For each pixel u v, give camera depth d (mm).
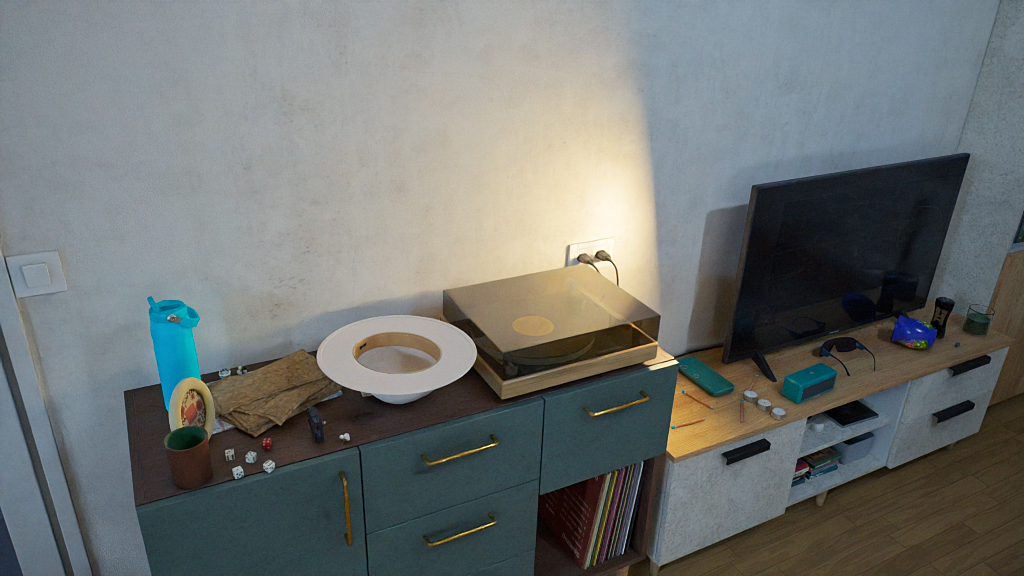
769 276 2236
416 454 1540
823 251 2311
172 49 1413
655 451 1909
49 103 1355
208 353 1685
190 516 1348
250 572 1459
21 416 1567
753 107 2170
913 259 2563
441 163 1771
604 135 1961
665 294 2305
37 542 1672
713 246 2321
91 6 1327
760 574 2258
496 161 1839
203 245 1585
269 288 1692
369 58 1594
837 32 2210
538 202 1946
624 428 1816
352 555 1566
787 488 2303
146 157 1466
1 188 1372
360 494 1512
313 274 1729
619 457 1851
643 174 2075
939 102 2568
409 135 1705
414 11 1600
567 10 1768
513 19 1713
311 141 1606
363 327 1707
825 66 2242
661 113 2021
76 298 1507
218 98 1485
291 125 1572
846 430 2437
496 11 1686
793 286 2309
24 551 1666
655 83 1972
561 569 2044
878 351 2509
